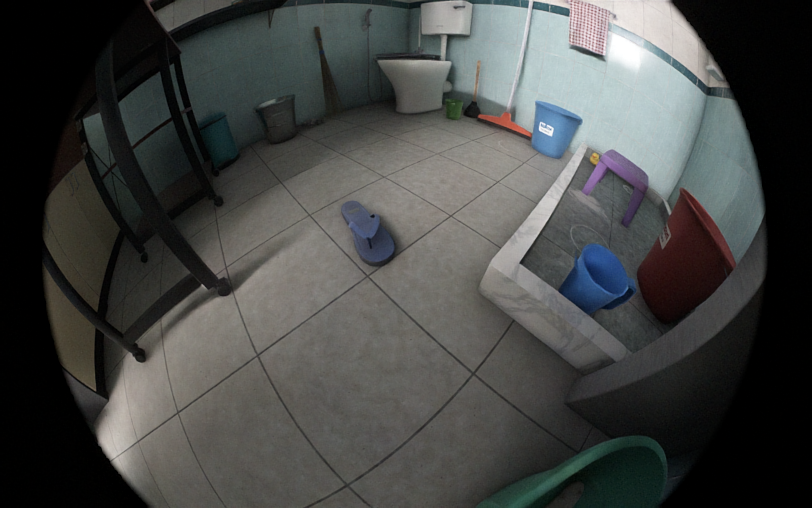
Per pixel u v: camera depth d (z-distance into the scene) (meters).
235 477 0.168
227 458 0.192
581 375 0.313
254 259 0.516
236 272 0.485
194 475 0.124
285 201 0.684
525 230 0.443
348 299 0.449
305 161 0.884
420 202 0.666
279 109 0.930
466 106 1.486
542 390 0.309
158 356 0.287
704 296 0.163
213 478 0.144
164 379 0.255
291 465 0.220
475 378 0.340
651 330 0.307
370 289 0.466
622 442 0.105
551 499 0.143
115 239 0.484
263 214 0.642
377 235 0.548
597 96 0.749
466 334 0.398
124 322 0.305
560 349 0.338
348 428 0.281
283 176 0.804
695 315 0.085
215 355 0.334
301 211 0.644
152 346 0.298
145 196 0.194
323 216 0.625
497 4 0.750
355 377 0.343
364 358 0.368
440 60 1.181
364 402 0.314
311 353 0.368
